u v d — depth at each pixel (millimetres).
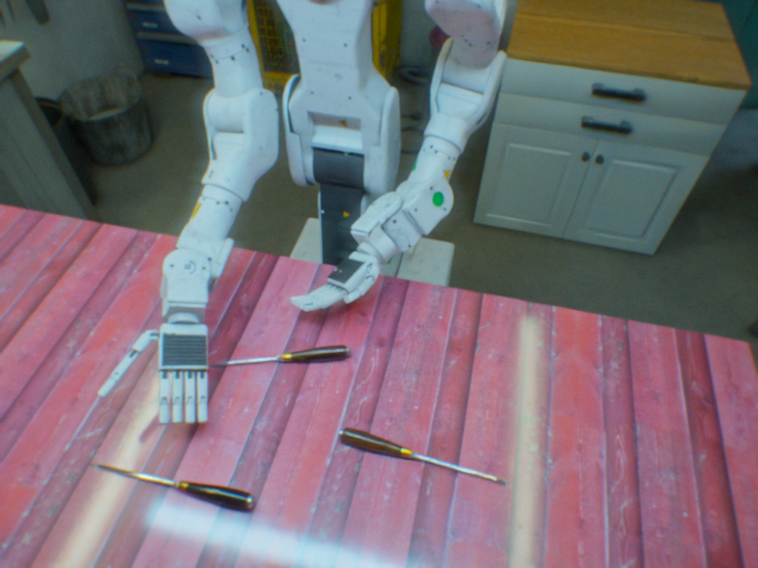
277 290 1103
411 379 970
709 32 1872
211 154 1058
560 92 1823
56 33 2499
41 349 1009
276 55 3129
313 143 1111
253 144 1014
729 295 2108
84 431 904
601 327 1044
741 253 2254
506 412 929
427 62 3207
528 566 773
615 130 1834
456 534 801
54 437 897
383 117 1018
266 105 1019
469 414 926
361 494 839
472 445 891
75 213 1939
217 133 1065
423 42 3119
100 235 1204
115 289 1104
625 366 988
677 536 798
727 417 922
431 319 1056
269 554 783
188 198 2471
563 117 1889
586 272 2185
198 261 955
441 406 936
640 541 794
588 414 926
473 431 906
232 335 1031
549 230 2290
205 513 820
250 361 983
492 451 884
